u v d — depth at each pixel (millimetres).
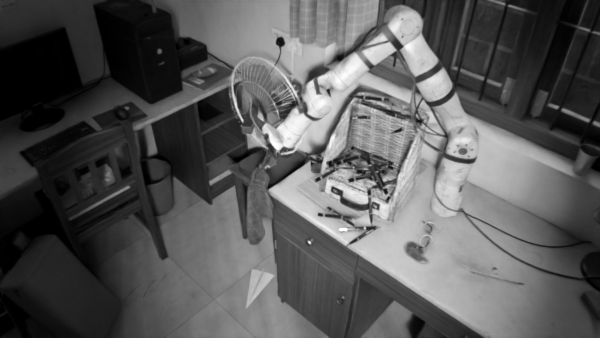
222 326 1972
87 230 1861
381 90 1742
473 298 1230
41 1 1893
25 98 1806
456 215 1489
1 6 1770
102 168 2147
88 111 1983
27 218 2329
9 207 2218
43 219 2399
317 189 1582
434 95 1230
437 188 1443
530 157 1420
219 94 2506
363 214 1487
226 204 2586
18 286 1525
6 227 2252
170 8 2428
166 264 2240
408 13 1108
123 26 1835
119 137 1713
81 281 1773
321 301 1746
